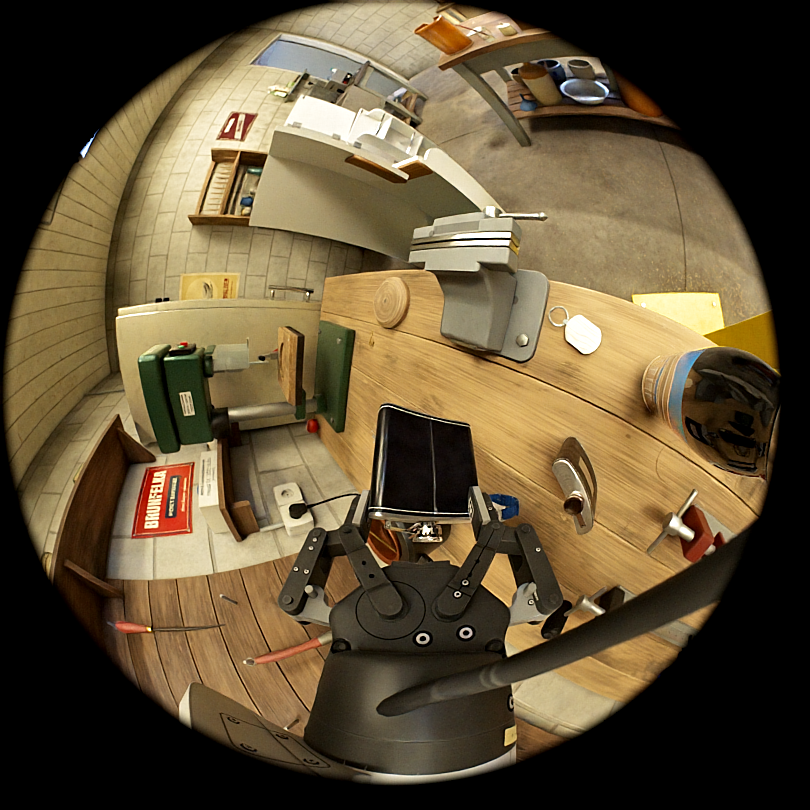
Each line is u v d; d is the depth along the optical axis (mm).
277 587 328
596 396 193
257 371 792
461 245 195
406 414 184
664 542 79
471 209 595
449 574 82
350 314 643
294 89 592
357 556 92
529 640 203
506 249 158
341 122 573
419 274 408
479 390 336
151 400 341
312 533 112
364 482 671
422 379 435
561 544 216
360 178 522
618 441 168
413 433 175
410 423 180
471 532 356
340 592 362
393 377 507
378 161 341
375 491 137
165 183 567
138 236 653
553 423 243
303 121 474
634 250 428
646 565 89
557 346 230
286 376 590
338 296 703
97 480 193
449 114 876
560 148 466
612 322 165
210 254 1217
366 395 607
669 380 68
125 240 566
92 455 197
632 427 153
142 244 720
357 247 2038
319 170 475
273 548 440
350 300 638
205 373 463
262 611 258
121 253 591
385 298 468
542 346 247
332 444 852
